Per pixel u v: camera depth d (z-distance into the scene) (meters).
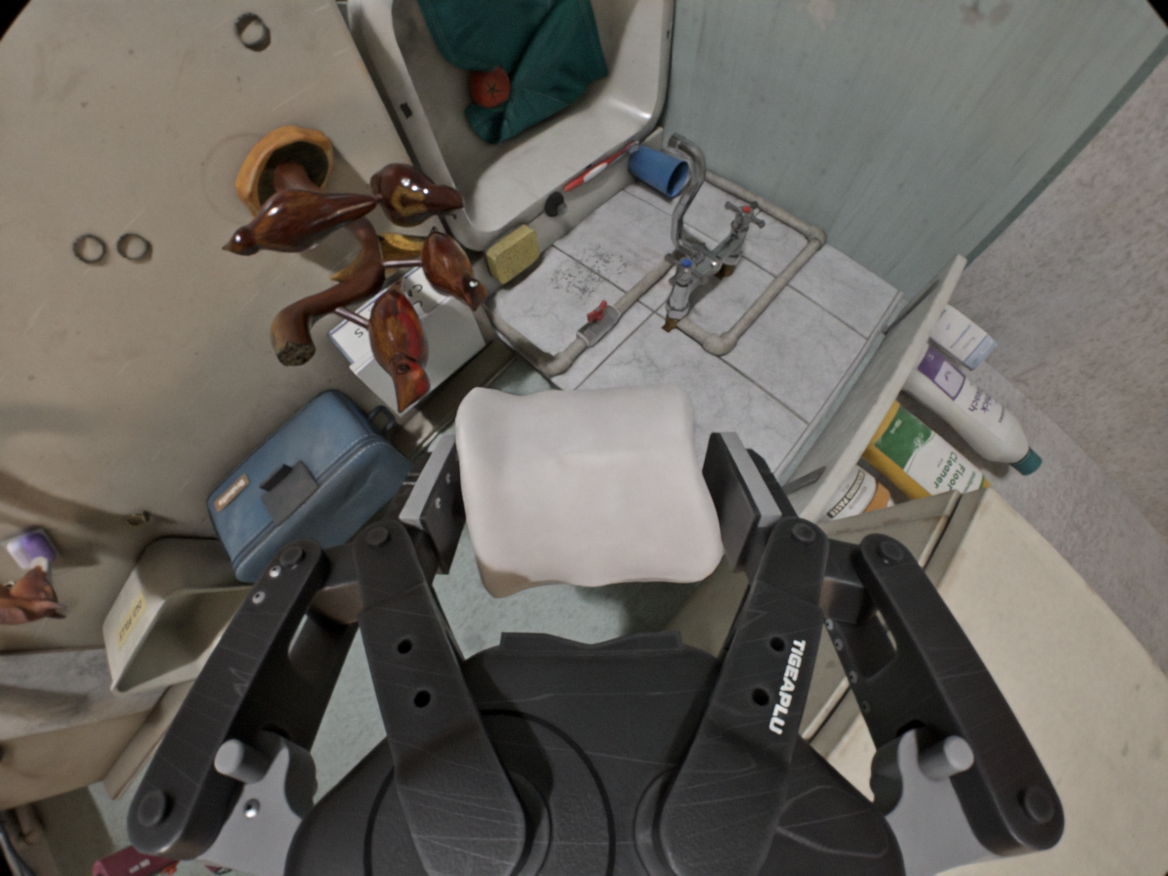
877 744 0.058
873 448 0.419
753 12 0.404
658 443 0.101
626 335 0.590
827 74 0.411
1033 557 0.117
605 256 0.645
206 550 0.369
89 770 0.364
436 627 0.055
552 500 0.100
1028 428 0.496
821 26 0.365
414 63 0.411
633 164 0.643
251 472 0.363
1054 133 0.266
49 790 0.299
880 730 0.058
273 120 0.207
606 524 0.101
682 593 0.474
